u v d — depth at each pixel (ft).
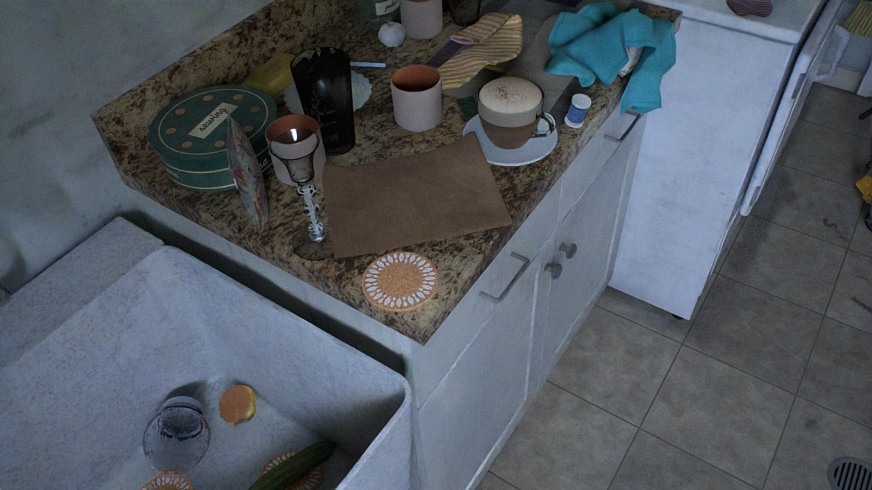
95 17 3.120
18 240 3.226
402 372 3.106
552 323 4.955
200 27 3.636
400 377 2.772
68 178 3.324
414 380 3.094
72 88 3.161
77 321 3.121
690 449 5.446
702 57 4.505
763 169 5.116
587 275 5.440
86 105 3.254
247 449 3.692
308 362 3.202
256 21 3.865
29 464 3.166
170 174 3.343
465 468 4.559
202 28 3.650
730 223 5.544
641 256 6.002
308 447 3.548
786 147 7.951
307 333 3.011
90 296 3.169
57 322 3.070
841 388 5.744
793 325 6.216
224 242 3.328
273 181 3.363
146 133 3.530
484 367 4.014
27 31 2.888
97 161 3.424
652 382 5.888
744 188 5.337
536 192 3.243
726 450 5.423
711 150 4.916
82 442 3.386
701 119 4.803
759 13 4.210
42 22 2.927
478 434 4.499
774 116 4.894
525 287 4.008
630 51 3.686
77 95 3.195
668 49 4.261
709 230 5.387
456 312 3.196
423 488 4.003
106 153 3.450
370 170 3.370
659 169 5.290
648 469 5.351
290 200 3.259
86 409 3.337
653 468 5.354
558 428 5.637
